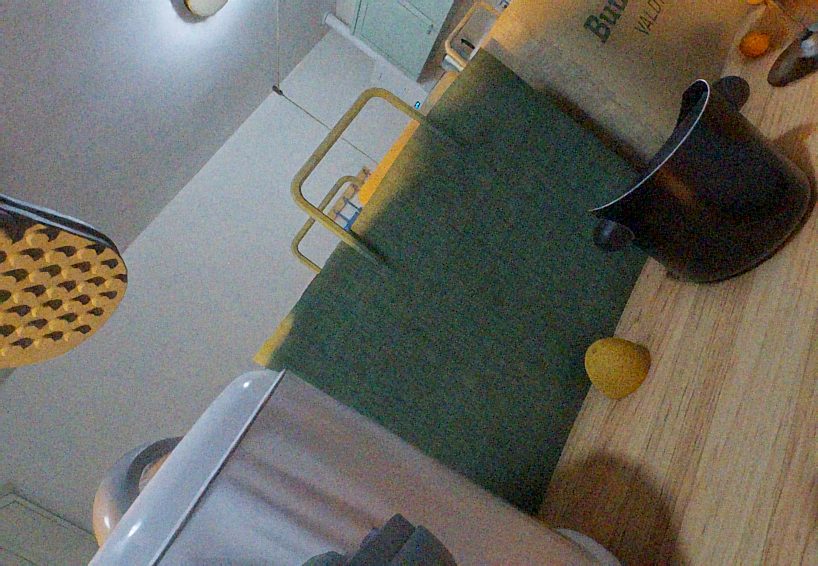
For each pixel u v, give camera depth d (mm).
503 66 397
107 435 3177
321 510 143
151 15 2190
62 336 84
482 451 327
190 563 123
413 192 347
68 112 2102
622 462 291
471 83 384
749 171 266
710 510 224
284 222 3878
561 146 398
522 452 336
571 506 306
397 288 329
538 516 329
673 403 284
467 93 380
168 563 121
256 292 3687
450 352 333
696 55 489
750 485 215
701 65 487
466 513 174
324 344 309
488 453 328
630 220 298
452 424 323
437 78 4104
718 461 236
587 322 375
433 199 351
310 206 319
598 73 430
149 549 123
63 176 2338
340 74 4344
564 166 395
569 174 396
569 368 361
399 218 340
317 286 314
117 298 89
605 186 405
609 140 468
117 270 86
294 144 4052
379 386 314
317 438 160
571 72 429
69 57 1919
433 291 337
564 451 347
